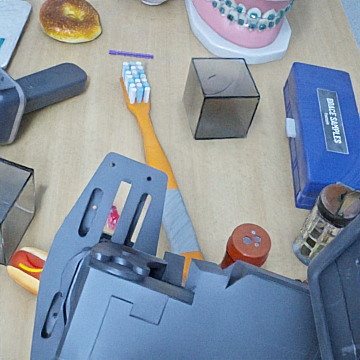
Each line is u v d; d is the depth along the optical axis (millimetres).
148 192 375
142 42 911
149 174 374
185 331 253
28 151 733
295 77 831
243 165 781
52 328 381
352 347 125
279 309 256
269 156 800
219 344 254
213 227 708
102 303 253
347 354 126
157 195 376
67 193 703
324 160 732
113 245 312
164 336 252
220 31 915
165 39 925
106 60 869
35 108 755
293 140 797
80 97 810
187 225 678
